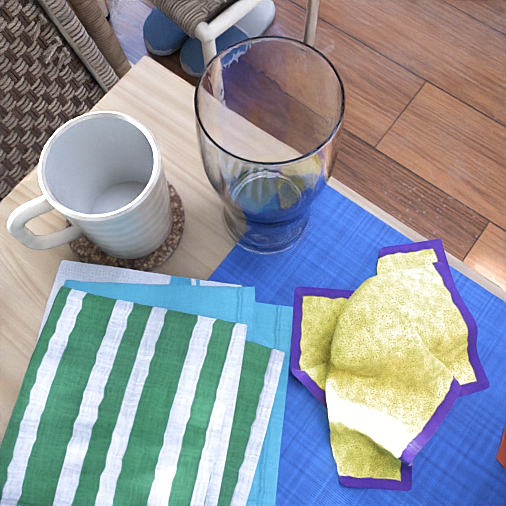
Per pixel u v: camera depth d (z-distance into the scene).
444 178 1.130
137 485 0.367
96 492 0.368
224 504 0.366
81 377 0.390
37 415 0.378
